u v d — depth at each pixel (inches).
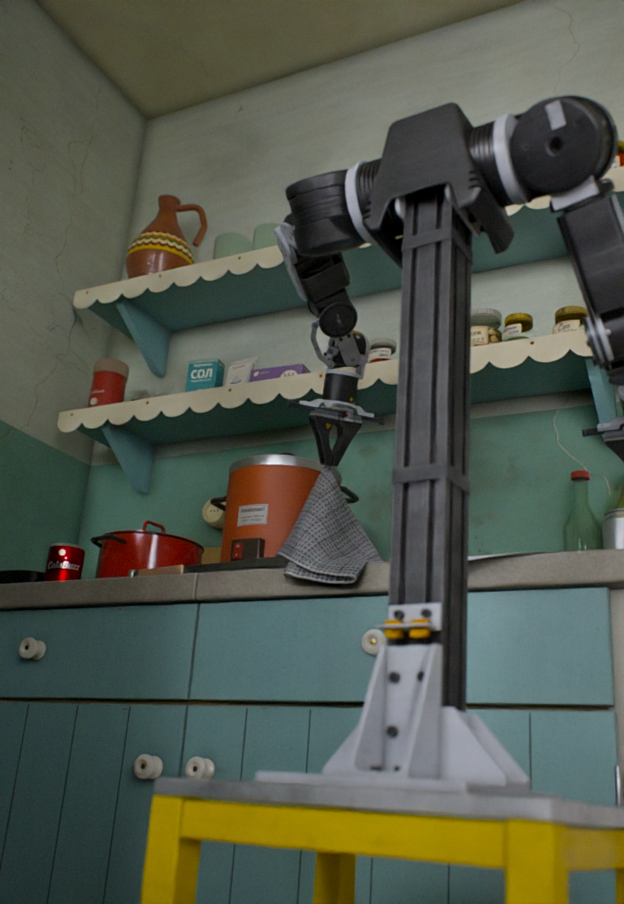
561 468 72.86
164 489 89.94
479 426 77.28
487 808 26.67
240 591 57.49
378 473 80.01
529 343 68.46
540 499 72.74
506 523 73.30
